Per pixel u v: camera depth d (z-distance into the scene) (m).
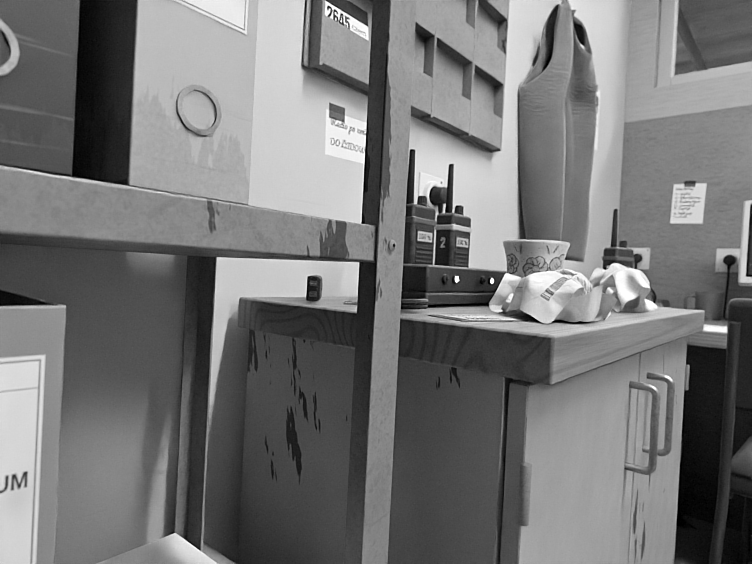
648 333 0.634
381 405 0.422
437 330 0.459
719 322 1.585
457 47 1.012
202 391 0.603
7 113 0.221
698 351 1.852
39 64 0.229
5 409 0.225
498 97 1.177
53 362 0.239
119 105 0.272
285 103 0.725
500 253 1.260
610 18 1.841
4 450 0.226
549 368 0.392
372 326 0.411
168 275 0.603
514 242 0.673
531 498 0.434
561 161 1.254
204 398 0.600
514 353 0.411
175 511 0.606
